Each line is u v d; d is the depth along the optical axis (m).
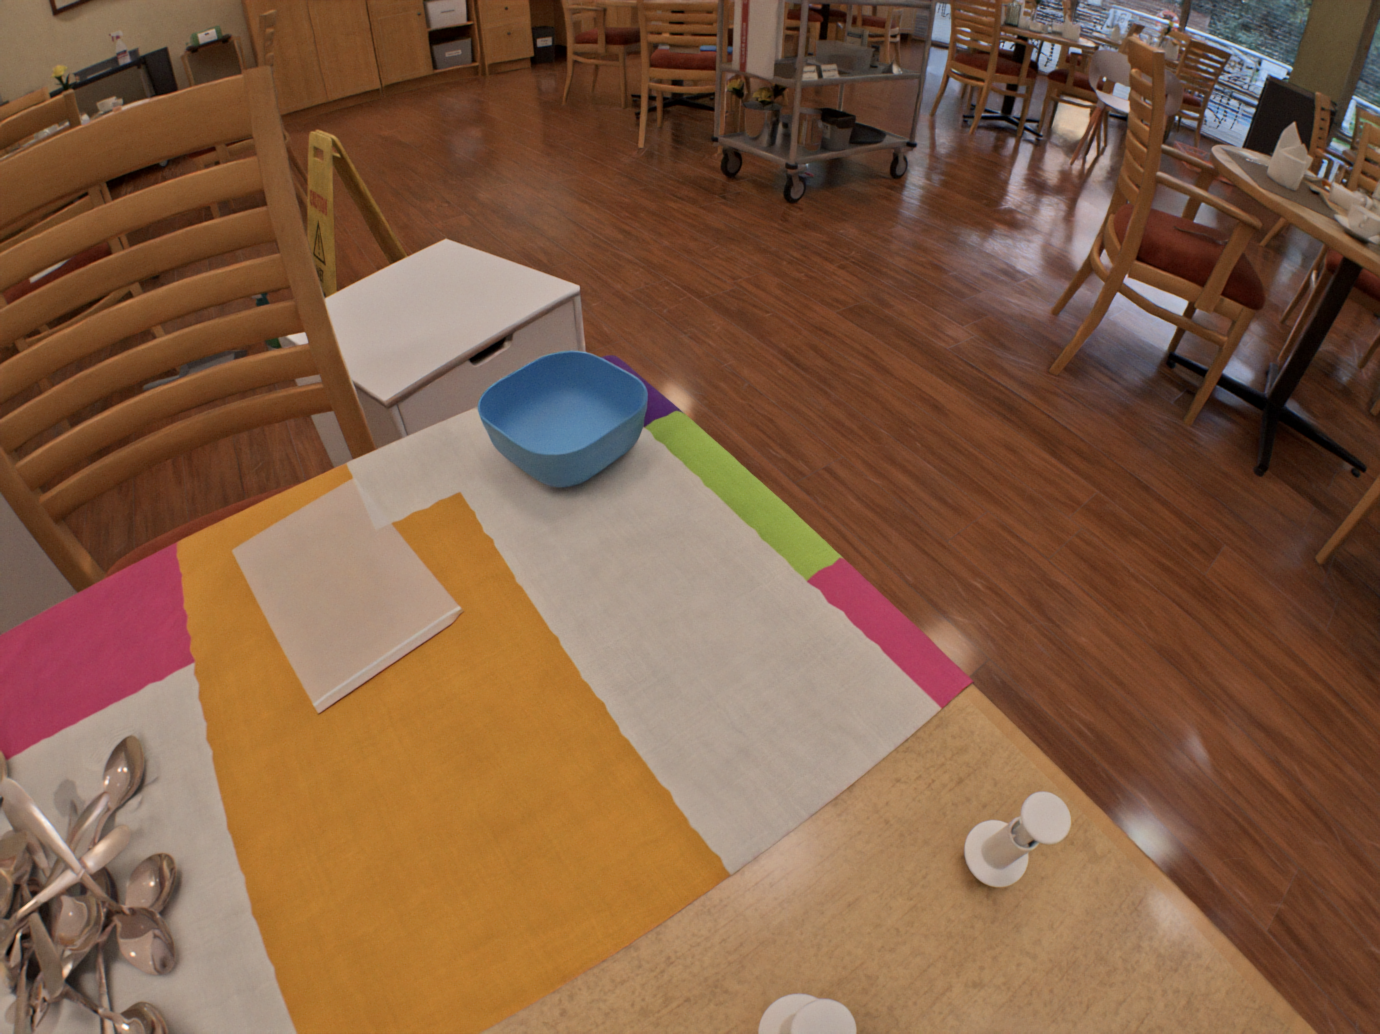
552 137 3.396
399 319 1.038
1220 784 0.946
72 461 0.643
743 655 0.353
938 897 0.263
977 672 1.139
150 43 3.560
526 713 0.329
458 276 1.138
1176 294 1.459
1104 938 0.241
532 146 3.282
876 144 2.760
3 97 3.036
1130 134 1.431
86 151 0.513
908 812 0.292
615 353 1.831
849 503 1.433
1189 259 1.403
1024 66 3.406
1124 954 0.234
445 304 1.067
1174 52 3.921
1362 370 1.994
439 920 0.256
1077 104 3.599
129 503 1.443
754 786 0.302
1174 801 0.937
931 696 0.332
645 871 0.275
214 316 2.105
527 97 4.200
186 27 3.658
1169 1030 0.206
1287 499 1.449
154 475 1.515
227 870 0.262
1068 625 1.202
